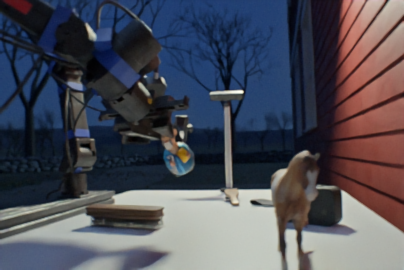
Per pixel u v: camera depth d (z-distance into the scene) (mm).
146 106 619
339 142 2315
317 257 551
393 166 1213
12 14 550
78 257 580
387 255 541
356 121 1776
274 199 510
